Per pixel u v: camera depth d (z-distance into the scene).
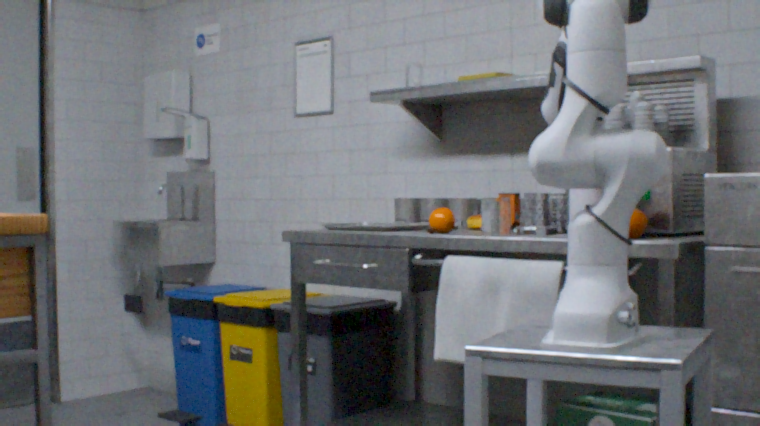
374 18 3.667
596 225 1.643
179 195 4.590
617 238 1.647
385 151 3.645
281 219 4.078
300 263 3.032
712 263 2.160
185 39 4.539
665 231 2.371
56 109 4.437
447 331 2.525
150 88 4.540
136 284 4.304
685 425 2.470
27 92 4.378
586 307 1.596
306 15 3.937
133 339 4.782
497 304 2.417
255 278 4.211
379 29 3.650
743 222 2.107
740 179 2.109
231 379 3.720
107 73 4.645
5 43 4.286
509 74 3.016
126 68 4.728
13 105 4.325
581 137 1.653
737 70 2.670
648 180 1.632
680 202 2.388
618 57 1.642
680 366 1.444
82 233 4.554
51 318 4.432
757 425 2.089
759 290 2.082
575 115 1.652
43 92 4.431
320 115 3.892
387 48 3.624
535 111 3.164
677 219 2.376
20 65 4.347
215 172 4.395
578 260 1.665
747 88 2.651
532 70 3.168
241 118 4.252
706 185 2.168
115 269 4.698
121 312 4.727
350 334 3.392
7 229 1.586
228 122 4.318
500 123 3.266
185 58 4.542
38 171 4.429
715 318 2.158
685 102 2.577
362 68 3.719
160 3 4.683
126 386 4.751
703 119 2.542
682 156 2.395
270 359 3.586
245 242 4.254
